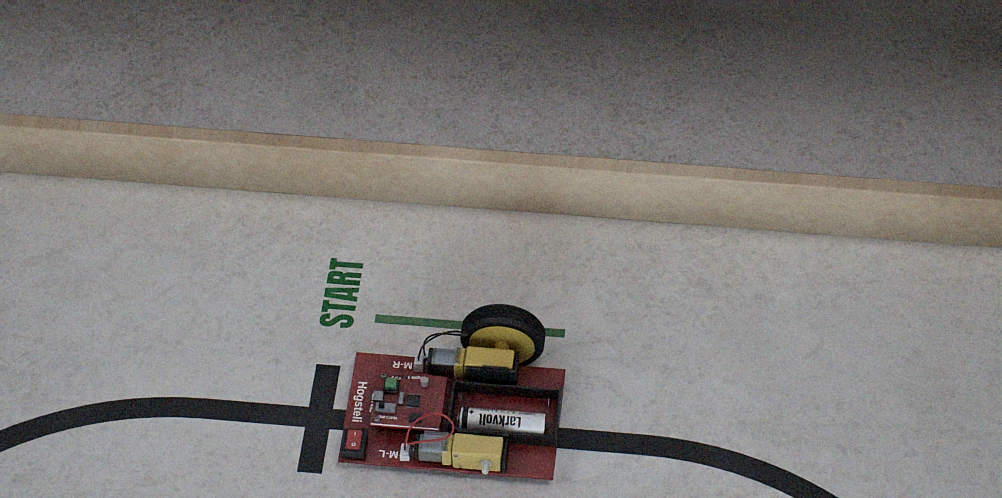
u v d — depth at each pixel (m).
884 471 2.056
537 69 2.716
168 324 2.150
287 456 2.073
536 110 2.684
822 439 2.074
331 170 2.197
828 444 2.071
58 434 2.088
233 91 2.705
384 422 2.050
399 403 2.057
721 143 2.654
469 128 2.671
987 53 2.719
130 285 2.174
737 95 2.691
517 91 2.699
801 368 2.114
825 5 2.762
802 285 2.163
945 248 2.183
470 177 2.184
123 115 2.689
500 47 2.735
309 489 2.054
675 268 2.175
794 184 2.149
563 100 2.691
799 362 2.118
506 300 2.159
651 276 2.171
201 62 2.729
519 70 2.716
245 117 2.684
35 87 2.713
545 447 2.049
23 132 2.201
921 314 2.144
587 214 2.205
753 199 2.167
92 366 2.127
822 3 2.764
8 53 2.741
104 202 2.226
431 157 2.172
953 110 2.675
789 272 2.171
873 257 2.179
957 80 2.698
